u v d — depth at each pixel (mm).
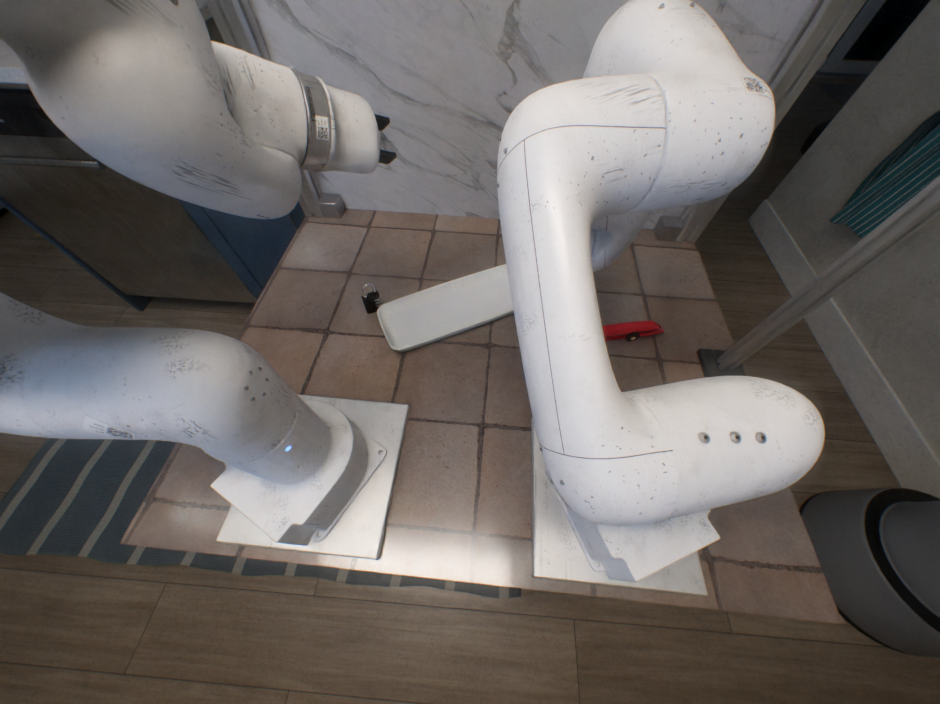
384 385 528
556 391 187
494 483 452
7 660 901
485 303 613
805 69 466
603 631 947
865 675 904
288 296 624
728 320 1548
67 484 1133
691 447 184
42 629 935
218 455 261
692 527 348
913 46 1223
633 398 207
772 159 2302
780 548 415
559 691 881
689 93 189
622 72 236
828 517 1012
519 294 205
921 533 830
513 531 422
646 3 227
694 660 916
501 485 451
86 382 204
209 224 1086
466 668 902
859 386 1311
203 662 903
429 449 476
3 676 884
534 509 424
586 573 388
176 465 460
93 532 1056
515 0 462
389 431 476
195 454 468
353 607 969
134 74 162
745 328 1524
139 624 944
